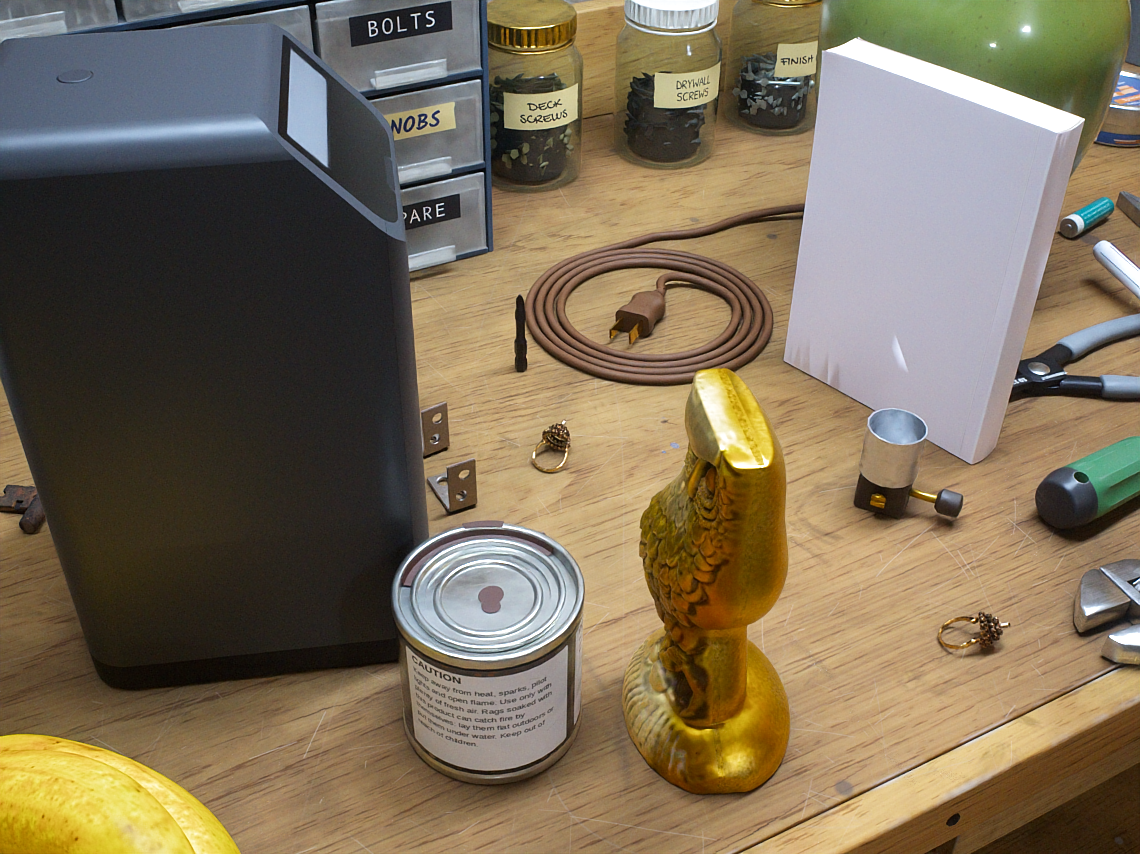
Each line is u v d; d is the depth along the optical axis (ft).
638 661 1.736
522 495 2.097
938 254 2.039
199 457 1.536
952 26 2.112
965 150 1.919
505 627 1.548
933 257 2.049
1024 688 1.774
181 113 1.341
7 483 2.107
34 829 1.348
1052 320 2.539
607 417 2.268
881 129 2.021
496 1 2.855
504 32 2.743
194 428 1.511
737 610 1.440
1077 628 1.852
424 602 1.580
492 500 2.086
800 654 1.824
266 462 1.556
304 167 1.348
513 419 2.261
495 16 2.777
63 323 1.405
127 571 1.619
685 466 1.494
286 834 1.576
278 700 1.747
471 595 1.598
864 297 2.196
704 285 2.602
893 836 1.612
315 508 1.608
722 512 1.359
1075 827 3.110
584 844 1.570
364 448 1.567
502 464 2.160
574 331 2.456
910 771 1.664
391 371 1.515
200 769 1.652
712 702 1.602
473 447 2.196
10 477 2.120
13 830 1.362
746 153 3.132
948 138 1.933
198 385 1.479
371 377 1.511
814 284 2.270
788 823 1.596
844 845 1.572
